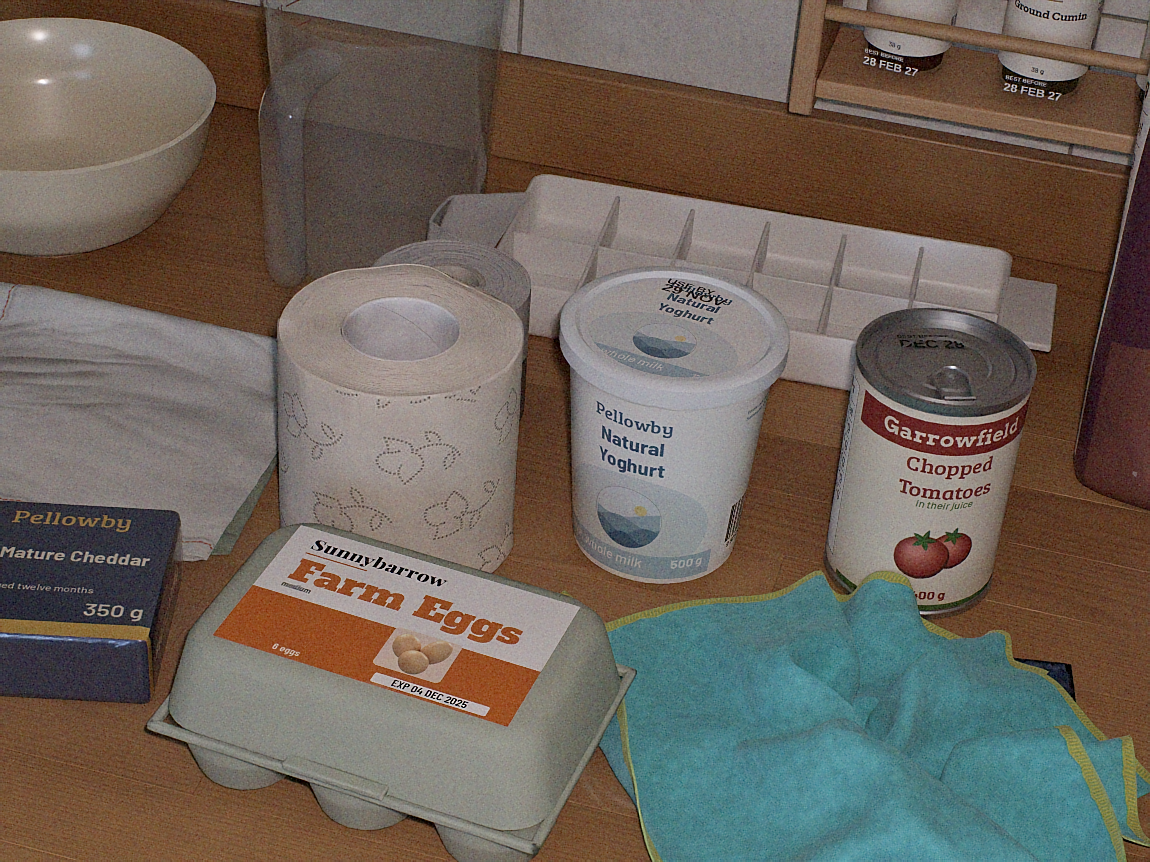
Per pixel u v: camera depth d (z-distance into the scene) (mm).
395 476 933
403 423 918
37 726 896
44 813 858
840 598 985
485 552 979
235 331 1096
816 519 1034
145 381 1074
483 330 954
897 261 1195
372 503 942
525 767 810
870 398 938
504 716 813
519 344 948
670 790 884
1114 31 1160
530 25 1248
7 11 1324
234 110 1314
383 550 885
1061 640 976
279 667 829
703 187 1261
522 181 1268
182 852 847
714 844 861
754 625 962
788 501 1044
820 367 1112
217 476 1018
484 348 944
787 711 902
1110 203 1200
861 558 977
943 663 902
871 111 1220
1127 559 1024
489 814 815
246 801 870
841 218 1248
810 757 860
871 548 970
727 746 903
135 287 1156
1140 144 981
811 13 1125
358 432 923
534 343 1137
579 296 964
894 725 881
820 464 1069
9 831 850
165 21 1298
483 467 950
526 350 1064
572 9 1236
